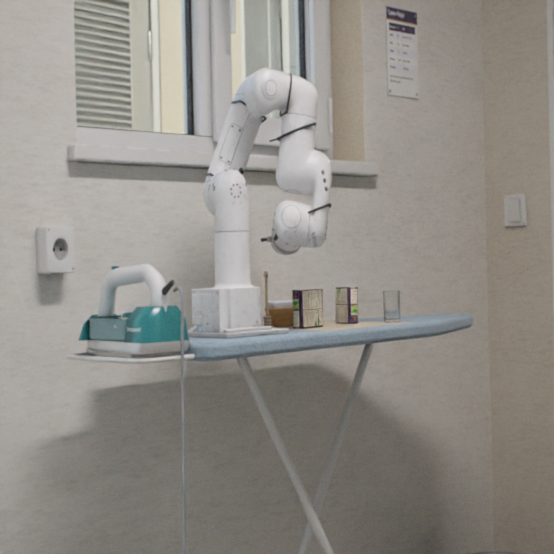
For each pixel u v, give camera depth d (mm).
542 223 3458
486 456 3599
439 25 3453
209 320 2385
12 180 2386
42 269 2407
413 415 3338
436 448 3415
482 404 3588
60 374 2465
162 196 2674
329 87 3277
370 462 3197
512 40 3527
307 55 3221
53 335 2454
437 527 3413
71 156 2472
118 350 2211
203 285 2762
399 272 3300
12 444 2378
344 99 3254
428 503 3383
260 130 3047
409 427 3324
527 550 3522
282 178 2465
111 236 2567
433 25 3432
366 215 3199
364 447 3179
